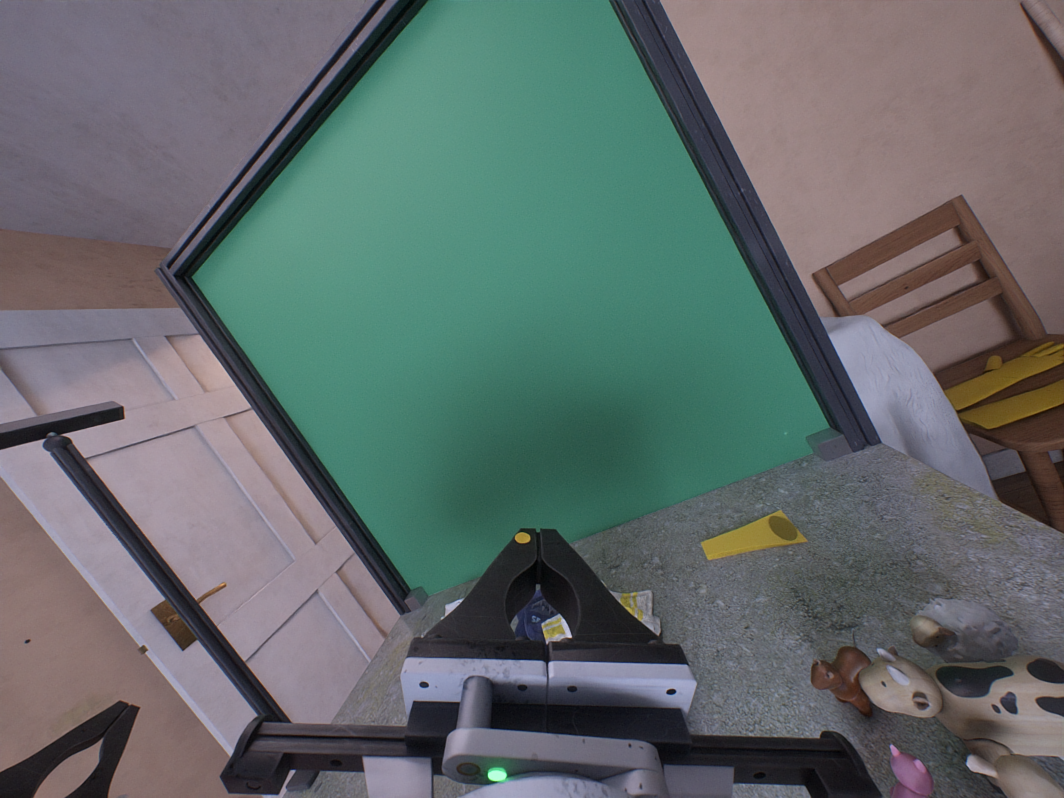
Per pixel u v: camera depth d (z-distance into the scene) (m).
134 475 1.054
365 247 0.701
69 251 1.276
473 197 0.626
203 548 1.107
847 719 0.296
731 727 0.334
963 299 0.936
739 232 0.515
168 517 1.073
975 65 0.870
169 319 1.334
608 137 0.554
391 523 0.876
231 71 1.116
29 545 0.911
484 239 0.641
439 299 0.692
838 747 0.097
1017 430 0.715
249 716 1.004
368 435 0.822
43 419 0.515
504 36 0.552
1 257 1.121
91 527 0.926
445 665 0.099
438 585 0.893
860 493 0.481
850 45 0.916
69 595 0.925
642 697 0.099
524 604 0.152
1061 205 0.896
